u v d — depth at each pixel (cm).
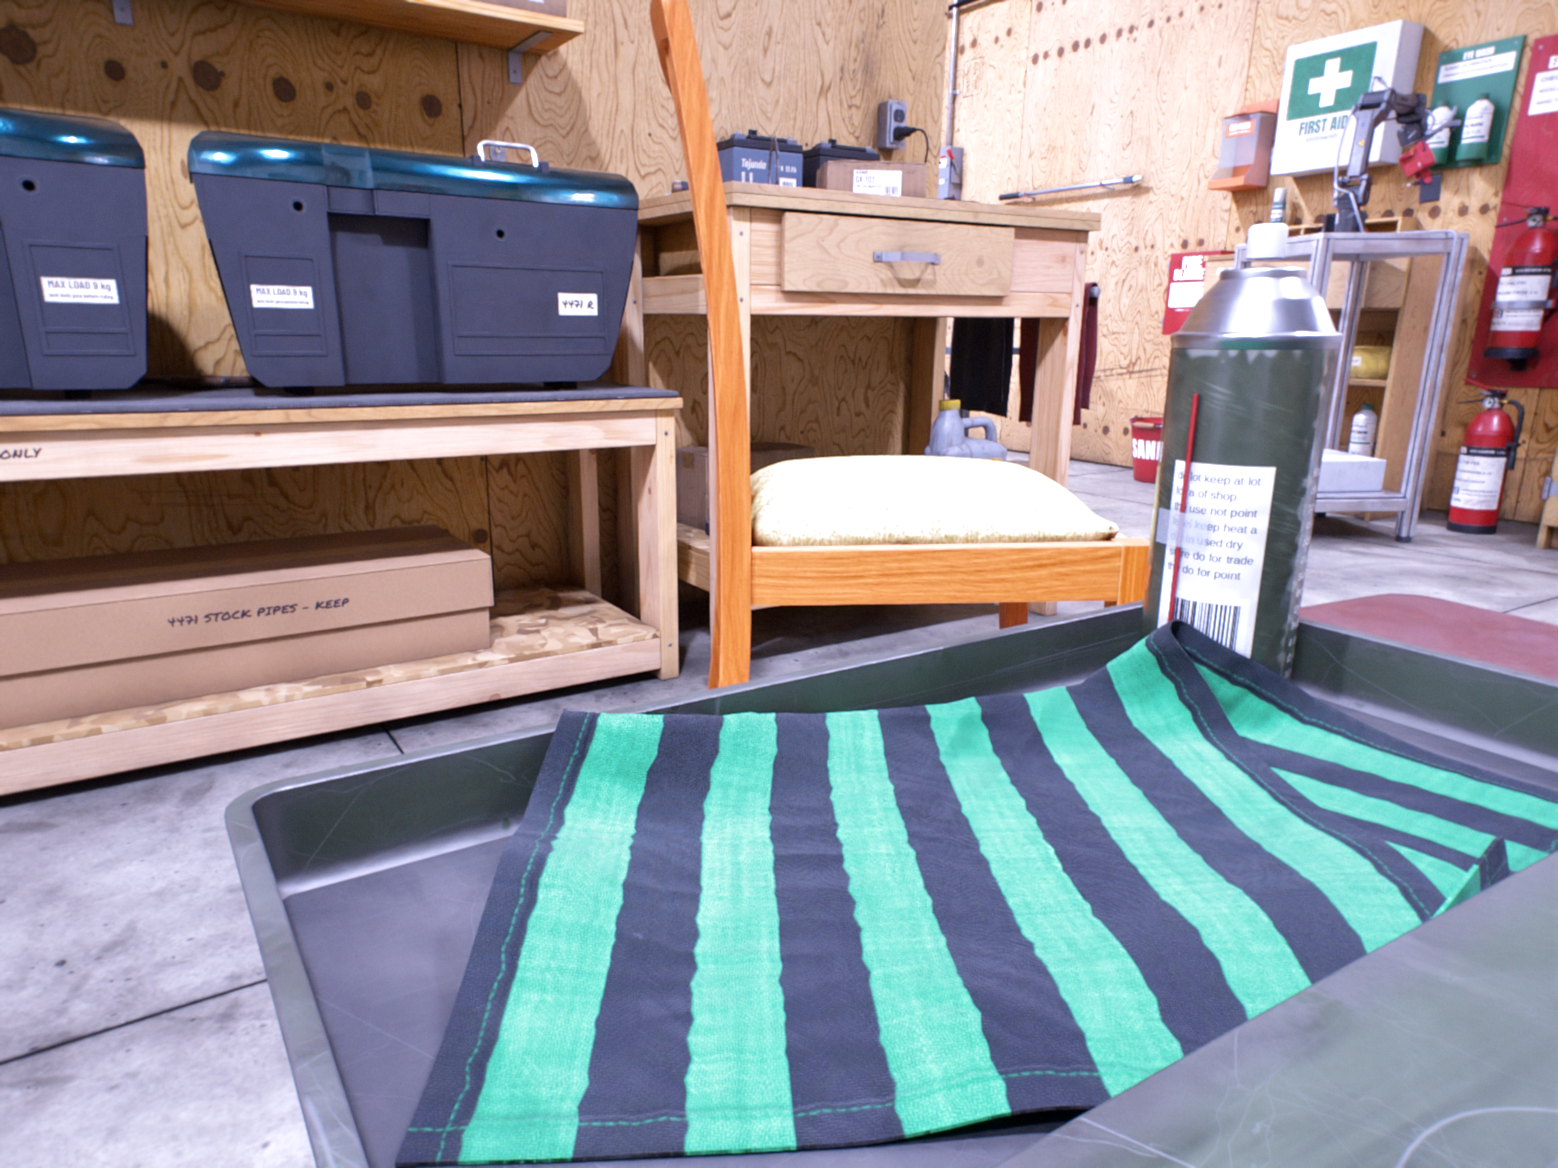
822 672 42.3
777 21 231.3
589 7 208.7
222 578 163.4
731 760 38.0
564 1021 26.0
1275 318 41.6
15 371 143.0
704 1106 23.3
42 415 137.3
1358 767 41.6
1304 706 45.0
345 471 202.4
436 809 34.5
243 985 108.1
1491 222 356.9
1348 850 33.6
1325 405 42.8
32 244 138.2
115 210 142.0
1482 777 40.9
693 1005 26.7
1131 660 45.8
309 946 29.5
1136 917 30.0
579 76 210.5
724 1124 22.8
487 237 168.4
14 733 146.6
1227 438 42.8
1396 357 350.5
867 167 212.6
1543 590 272.2
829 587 113.2
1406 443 366.3
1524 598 264.2
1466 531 343.8
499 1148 22.2
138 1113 91.3
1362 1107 17.4
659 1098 23.5
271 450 153.0
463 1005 26.2
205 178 146.1
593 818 34.8
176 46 174.6
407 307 167.3
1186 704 44.7
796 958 28.5
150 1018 103.3
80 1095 93.5
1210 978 27.2
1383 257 336.7
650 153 221.9
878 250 193.4
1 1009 104.9
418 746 167.1
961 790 38.6
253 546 186.0
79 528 181.4
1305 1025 19.3
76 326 142.5
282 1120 90.3
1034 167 516.6
